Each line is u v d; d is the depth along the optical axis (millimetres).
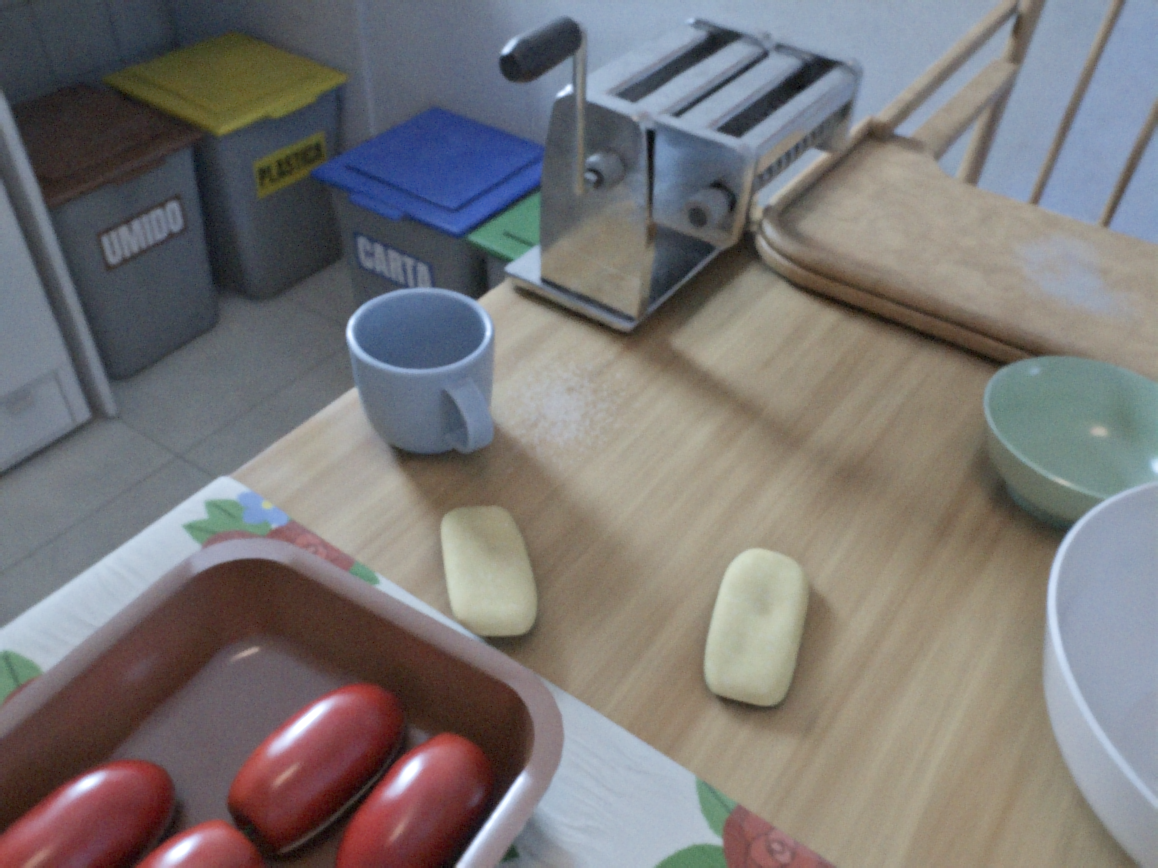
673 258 804
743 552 599
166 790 441
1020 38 1124
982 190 893
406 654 483
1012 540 616
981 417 699
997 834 478
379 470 635
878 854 468
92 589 551
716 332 758
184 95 1795
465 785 436
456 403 586
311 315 2002
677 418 684
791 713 520
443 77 1826
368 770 452
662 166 656
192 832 417
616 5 1546
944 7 1283
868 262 800
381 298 634
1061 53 1237
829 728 515
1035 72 1265
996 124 1182
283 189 1921
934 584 588
